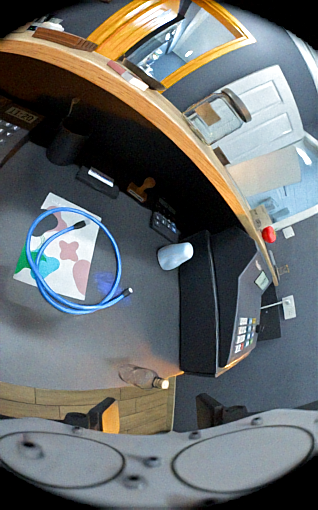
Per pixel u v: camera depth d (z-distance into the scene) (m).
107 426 0.052
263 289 0.511
